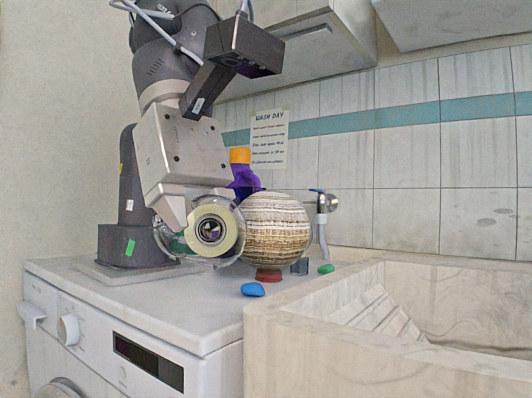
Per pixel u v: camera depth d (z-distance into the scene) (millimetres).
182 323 355
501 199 636
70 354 510
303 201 921
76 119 809
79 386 508
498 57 639
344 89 858
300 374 271
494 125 646
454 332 568
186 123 354
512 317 513
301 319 297
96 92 851
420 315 608
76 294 489
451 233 694
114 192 903
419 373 213
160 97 354
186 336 329
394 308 573
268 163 1001
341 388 248
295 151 944
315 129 907
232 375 352
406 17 611
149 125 337
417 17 607
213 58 289
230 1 713
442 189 708
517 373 182
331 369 253
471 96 675
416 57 754
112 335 414
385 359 228
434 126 722
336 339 252
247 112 1060
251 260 539
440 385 204
